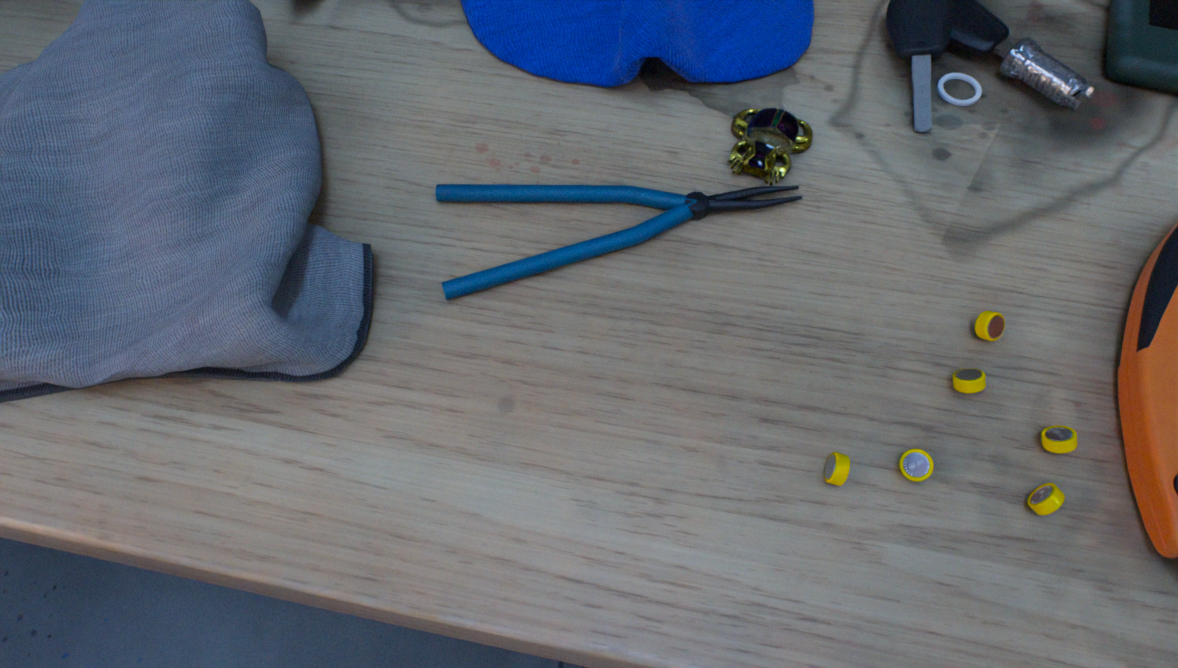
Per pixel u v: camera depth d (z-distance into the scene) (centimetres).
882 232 37.7
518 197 38.6
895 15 42.5
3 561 122.0
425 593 30.4
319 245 36.7
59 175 36.3
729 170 39.8
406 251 38.0
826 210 38.4
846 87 42.2
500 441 33.3
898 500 31.6
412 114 42.2
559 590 30.4
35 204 35.2
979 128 40.7
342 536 31.6
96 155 36.9
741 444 32.9
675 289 36.6
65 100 37.6
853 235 37.7
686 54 41.0
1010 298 35.8
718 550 30.9
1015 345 34.7
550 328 35.8
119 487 32.8
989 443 32.6
